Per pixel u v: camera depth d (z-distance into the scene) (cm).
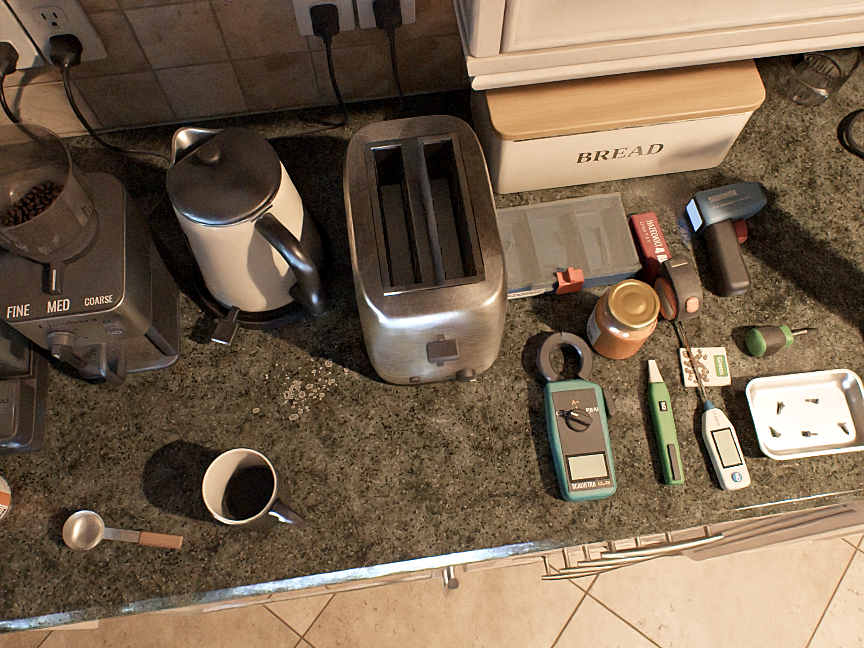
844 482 86.3
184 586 81.9
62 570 82.5
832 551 170.8
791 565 169.6
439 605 166.4
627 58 56.2
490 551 83.7
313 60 97.9
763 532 121.8
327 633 164.2
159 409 89.4
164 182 101.3
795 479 86.5
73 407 89.5
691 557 159.3
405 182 81.9
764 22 53.3
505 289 75.9
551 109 88.7
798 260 97.1
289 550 83.4
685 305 87.8
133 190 100.9
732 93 89.7
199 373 91.2
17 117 99.4
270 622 164.9
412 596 167.1
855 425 87.9
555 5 49.6
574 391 87.2
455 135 81.4
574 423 85.2
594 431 85.4
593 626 164.8
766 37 55.0
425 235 76.7
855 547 171.3
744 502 85.5
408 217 81.7
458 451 87.6
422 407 89.6
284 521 82.5
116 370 87.2
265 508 75.8
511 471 86.8
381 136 81.4
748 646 163.2
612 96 89.5
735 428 88.7
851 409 88.5
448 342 75.4
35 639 163.4
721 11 52.3
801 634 164.1
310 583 82.8
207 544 83.6
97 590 81.7
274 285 86.5
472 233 76.8
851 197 100.7
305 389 90.4
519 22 50.4
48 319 73.4
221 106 103.5
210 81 98.6
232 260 80.4
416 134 81.5
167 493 85.7
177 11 87.1
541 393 90.3
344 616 165.5
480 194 78.7
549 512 85.0
